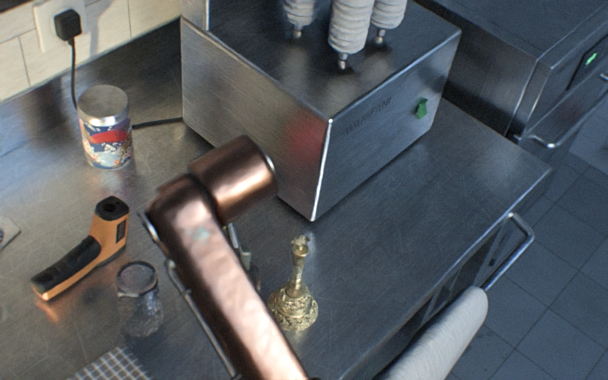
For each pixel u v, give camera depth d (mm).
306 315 1032
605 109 2503
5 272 1043
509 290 2245
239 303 723
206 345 1004
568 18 1356
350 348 1026
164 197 716
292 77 1037
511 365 2071
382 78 1059
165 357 985
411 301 1091
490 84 1359
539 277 2292
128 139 1174
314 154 1048
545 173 1307
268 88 1041
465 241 1180
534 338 2140
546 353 2111
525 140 1415
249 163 731
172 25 1318
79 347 980
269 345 727
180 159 1227
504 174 1292
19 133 1186
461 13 1327
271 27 1109
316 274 1103
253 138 1136
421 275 1125
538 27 1325
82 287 1042
